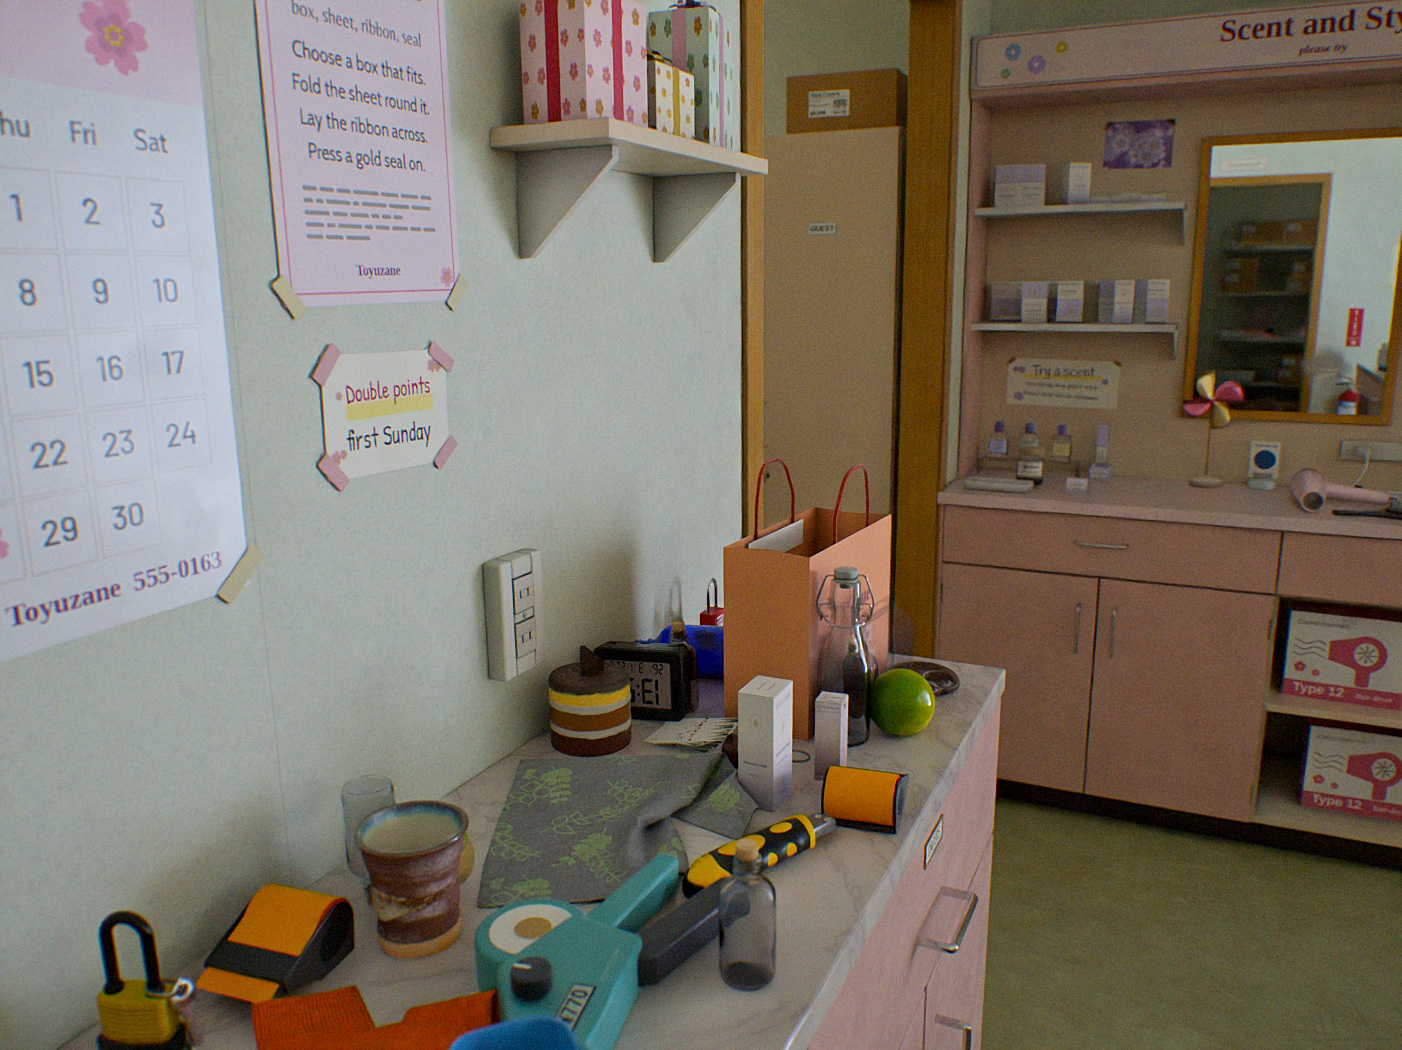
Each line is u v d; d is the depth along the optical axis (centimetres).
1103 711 267.0
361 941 78.1
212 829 76.8
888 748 110.2
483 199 98.9
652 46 116.8
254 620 78.8
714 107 117.7
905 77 279.6
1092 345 291.6
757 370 158.3
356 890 84.9
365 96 84.1
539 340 109.0
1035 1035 196.8
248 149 74.7
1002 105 281.3
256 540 78.4
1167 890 243.7
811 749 110.2
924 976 105.1
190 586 73.3
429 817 80.4
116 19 64.7
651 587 135.8
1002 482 278.6
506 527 106.5
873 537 123.6
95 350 65.5
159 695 71.9
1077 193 275.1
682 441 140.3
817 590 110.5
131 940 71.3
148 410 69.2
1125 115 276.8
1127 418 291.3
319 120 80.1
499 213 101.2
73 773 66.6
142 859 71.7
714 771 102.9
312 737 85.0
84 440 65.3
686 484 142.4
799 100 281.5
